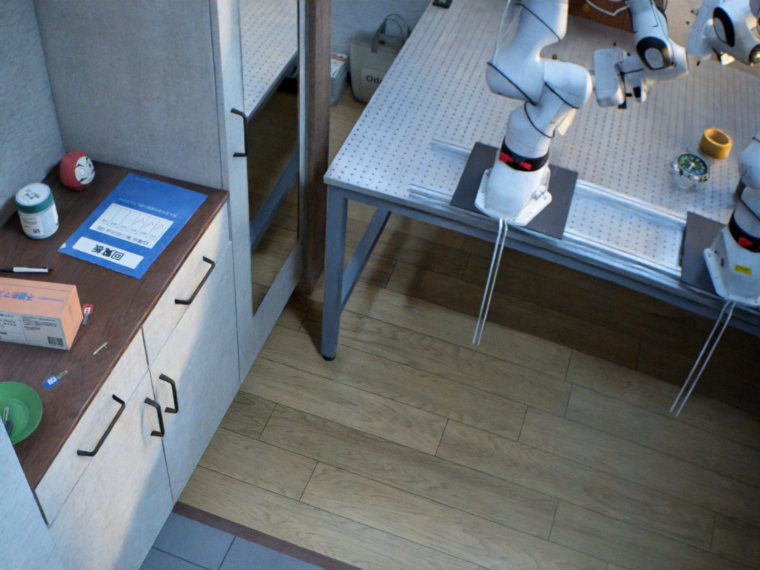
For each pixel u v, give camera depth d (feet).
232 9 5.712
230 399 8.690
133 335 6.072
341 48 11.914
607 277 6.742
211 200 6.785
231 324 7.962
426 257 10.138
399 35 11.305
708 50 6.553
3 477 4.967
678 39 9.264
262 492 8.508
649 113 7.768
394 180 7.288
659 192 7.066
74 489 6.003
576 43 8.556
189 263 6.581
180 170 6.879
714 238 6.540
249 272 7.954
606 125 7.656
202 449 8.377
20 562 5.508
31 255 6.591
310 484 8.515
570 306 9.564
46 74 6.609
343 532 8.191
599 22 9.030
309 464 8.644
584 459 8.404
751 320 6.214
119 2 5.774
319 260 9.791
